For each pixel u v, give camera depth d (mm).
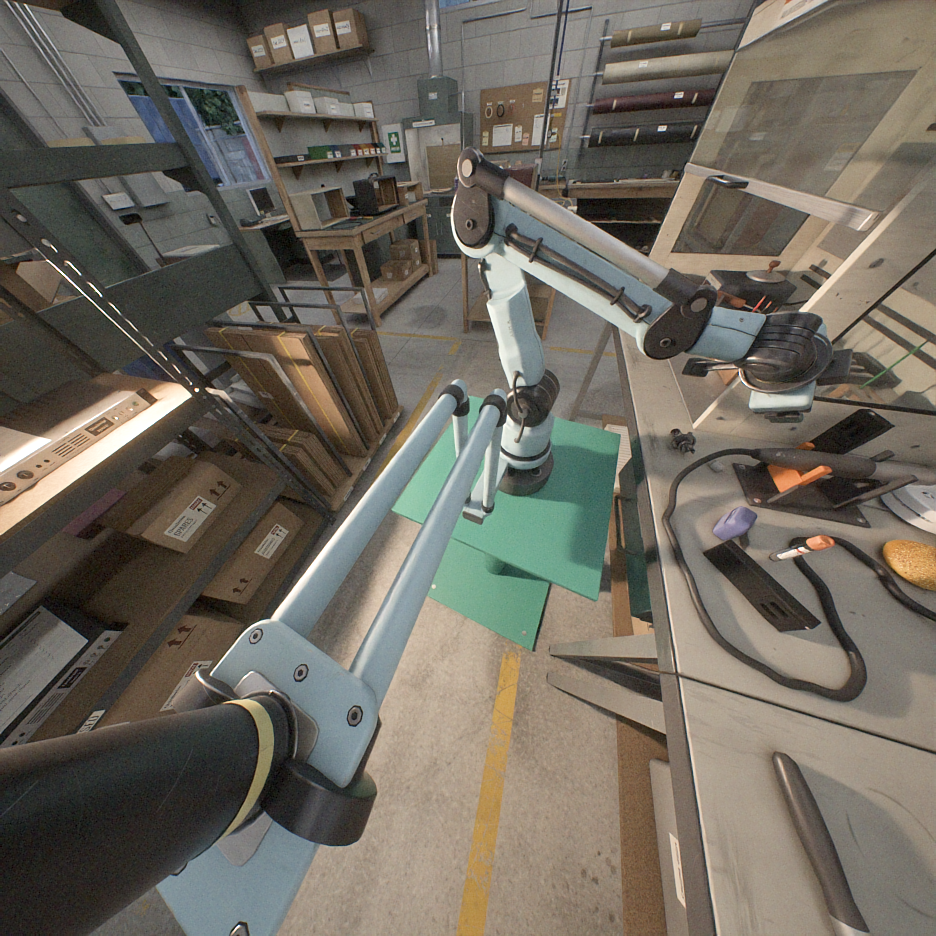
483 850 747
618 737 756
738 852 226
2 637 691
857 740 262
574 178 3840
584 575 456
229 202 3850
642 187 3323
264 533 1141
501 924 668
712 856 226
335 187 2381
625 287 260
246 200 4057
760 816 237
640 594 483
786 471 415
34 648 670
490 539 507
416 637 1104
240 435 867
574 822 770
